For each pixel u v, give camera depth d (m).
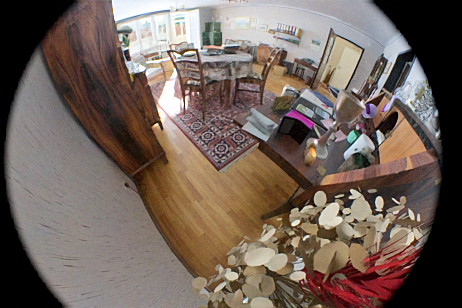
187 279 0.624
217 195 1.198
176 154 1.446
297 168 0.454
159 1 1.395
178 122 1.749
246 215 1.095
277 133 0.556
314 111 0.683
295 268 0.596
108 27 0.223
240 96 2.197
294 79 3.194
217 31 4.030
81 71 0.285
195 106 1.976
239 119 0.598
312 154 0.460
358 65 1.513
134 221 0.662
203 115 1.698
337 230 0.099
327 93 2.993
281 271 0.147
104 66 0.379
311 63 2.568
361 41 0.946
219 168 1.354
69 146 0.328
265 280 0.117
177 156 1.431
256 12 2.456
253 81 1.640
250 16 2.731
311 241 0.149
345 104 0.276
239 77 1.504
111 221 0.428
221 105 1.976
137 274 0.313
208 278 0.761
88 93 0.402
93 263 0.167
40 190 0.099
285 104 0.640
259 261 0.123
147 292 0.262
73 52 0.170
